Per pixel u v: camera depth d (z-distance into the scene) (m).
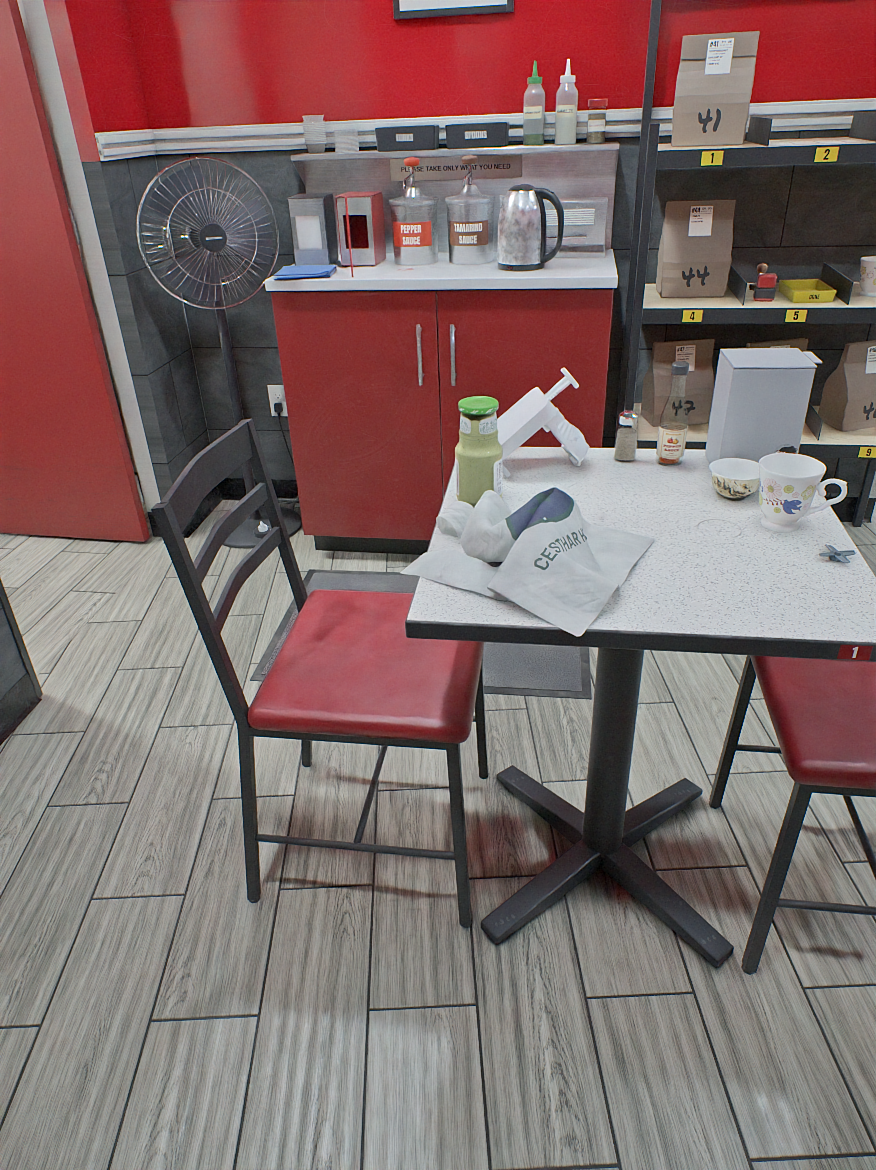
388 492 2.523
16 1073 1.277
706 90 2.040
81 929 1.501
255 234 2.441
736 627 0.955
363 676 1.349
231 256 2.679
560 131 2.247
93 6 2.198
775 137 2.264
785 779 1.758
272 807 1.746
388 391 2.353
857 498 2.755
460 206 2.244
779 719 1.227
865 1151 1.138
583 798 1.733
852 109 2.183
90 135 2.235
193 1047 1.302
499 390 2.298
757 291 2.197
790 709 1.235
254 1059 1.282
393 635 1.450
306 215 2.303
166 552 2.791
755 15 2.132
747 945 1.362
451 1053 1.278
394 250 2.364
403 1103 1.216
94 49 2.213
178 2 2.329
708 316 2.175
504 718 1.969
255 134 2.454
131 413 2.660
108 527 2.838
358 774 1.822
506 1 2.196
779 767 1.790
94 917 1.522
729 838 1.625
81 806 1.770
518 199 2.114
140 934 1.486
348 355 2.316
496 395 2.307
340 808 1.736
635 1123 1.180
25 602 2.536
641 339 2.603
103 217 2.345
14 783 1.840
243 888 1.566
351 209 2.281
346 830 1.682
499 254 2.207
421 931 1.469
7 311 2.484
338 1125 1.194
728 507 1.233
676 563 1.091
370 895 1.541
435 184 2.441
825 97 2.199
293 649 1.425
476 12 2.214
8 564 2.760
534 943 1.439
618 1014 1.322
